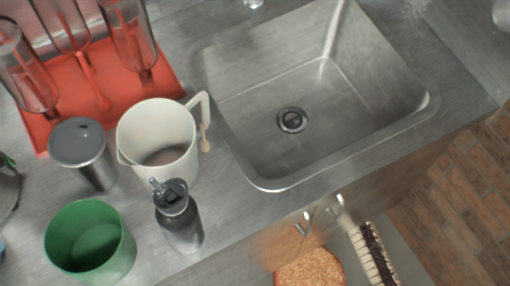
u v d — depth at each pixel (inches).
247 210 40.66
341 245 75.42
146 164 42.25
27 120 43.96
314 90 56.95
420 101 46.94
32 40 44.24
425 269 73.87
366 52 51.80
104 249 39.16
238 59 51.46
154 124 39.35
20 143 43.18
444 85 45.84
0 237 39.68
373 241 72.98
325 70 58.11
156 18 48.69
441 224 63.72
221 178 41.86
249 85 56.60
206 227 40.04
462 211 58.05
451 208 59.89
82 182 41.67
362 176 41.99
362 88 55.53
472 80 46.07
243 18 49.09
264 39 50.85
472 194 54.78
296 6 49.53
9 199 39.56
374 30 48.94
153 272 38.53
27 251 39.22
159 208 29.97
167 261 38.89
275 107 55.98
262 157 53.33
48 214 40.49
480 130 48.87
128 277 38.37
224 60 50.42
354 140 54.24
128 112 36.20
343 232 69.24
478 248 58.51
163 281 38.69
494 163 49.18
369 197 57.30
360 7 49.51
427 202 64.42
